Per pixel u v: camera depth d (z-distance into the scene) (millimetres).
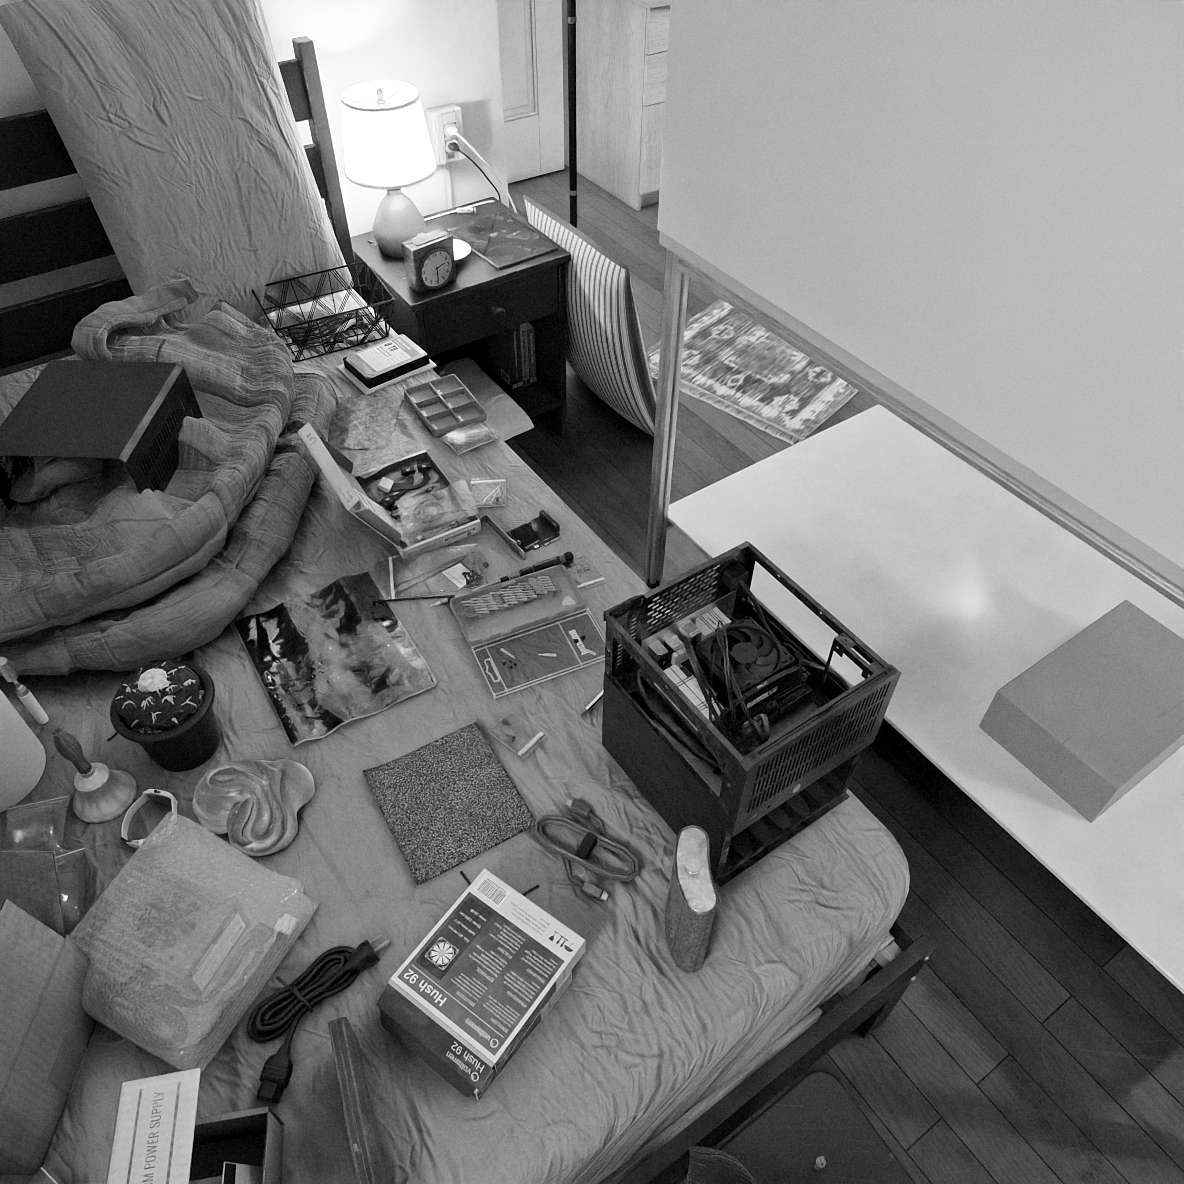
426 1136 1014
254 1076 1053
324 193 2174
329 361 2011
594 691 1423
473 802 1288
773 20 1260
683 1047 1082
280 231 1993
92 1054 1067
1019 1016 1635
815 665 1211
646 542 2430
